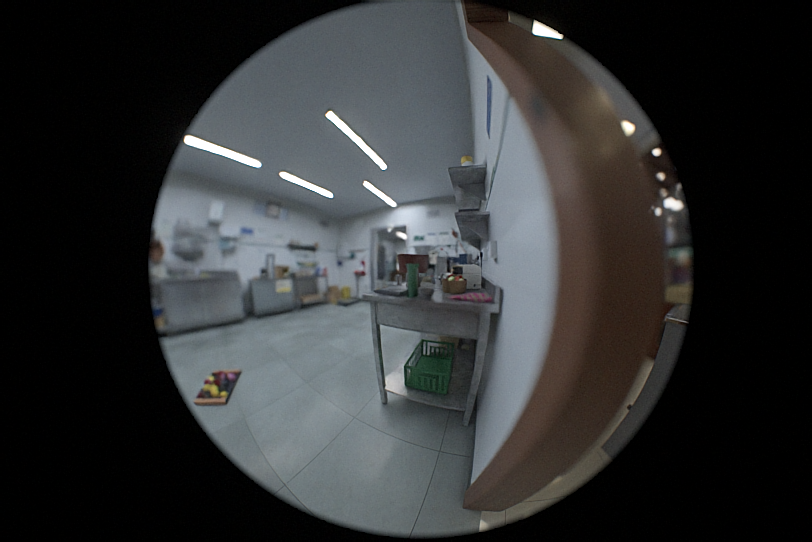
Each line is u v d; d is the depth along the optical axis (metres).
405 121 1.128
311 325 1.965
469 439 0.485
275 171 1.440
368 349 1.549
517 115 0.188
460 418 0.654
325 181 2.131
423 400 0.683
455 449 0.431
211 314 0.832
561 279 0.153
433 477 0.274
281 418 0.408
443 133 1.302
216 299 0.948
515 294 0.377
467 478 0.249
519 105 0.155
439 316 0.649
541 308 0.215
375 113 0.981
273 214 2.232
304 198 2.591
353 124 1.076
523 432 0.131
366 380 1.020
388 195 3.006
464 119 1.062
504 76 0.143
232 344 0.814
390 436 0.521
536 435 0.097
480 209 1.447
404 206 3.443
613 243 0.079
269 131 0.742
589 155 0.080
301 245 2.853
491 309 0.541
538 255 0.238
